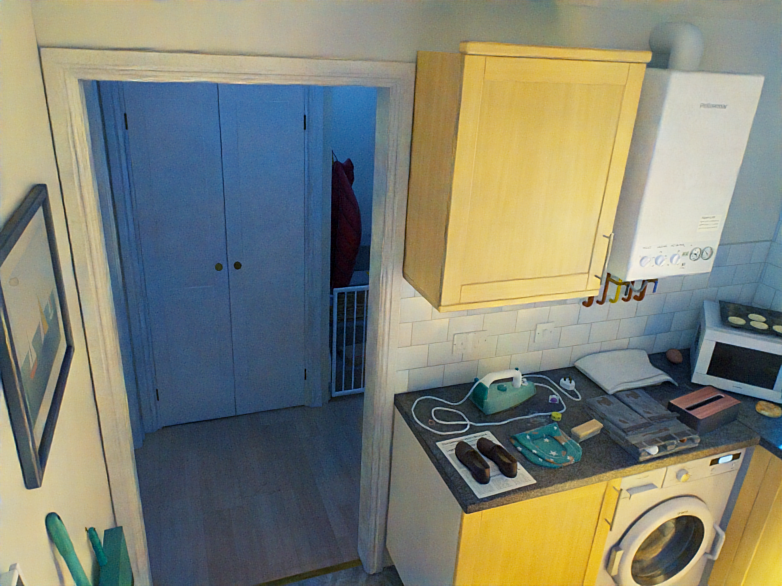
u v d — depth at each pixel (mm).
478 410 2187
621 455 1980
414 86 1821
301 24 1659
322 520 2856
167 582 2492
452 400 2241
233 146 2996
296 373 3629
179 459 3216
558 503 1911
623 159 1819
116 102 2731
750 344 2283
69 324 1419
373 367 2220
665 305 2583
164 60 1562
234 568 2573
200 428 3479
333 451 3342
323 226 3320
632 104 1754
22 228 1057
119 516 2040
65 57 1485
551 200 1792
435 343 2236
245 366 3492
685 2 2036
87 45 1506
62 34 1480
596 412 2132
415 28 1770
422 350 2227
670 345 2695
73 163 1583
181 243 3089
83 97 1615
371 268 2139
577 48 1610
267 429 3501
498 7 1832
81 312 1754
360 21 1710
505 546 1903
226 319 3338
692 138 1918
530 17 1880
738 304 2526
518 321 2333
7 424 945
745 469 2244
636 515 2121
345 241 3438
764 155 2453
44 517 1120
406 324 2157
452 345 2263
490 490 1791
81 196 1621
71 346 1432
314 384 3681
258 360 3503
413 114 1861
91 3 1476
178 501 2927
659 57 2100
